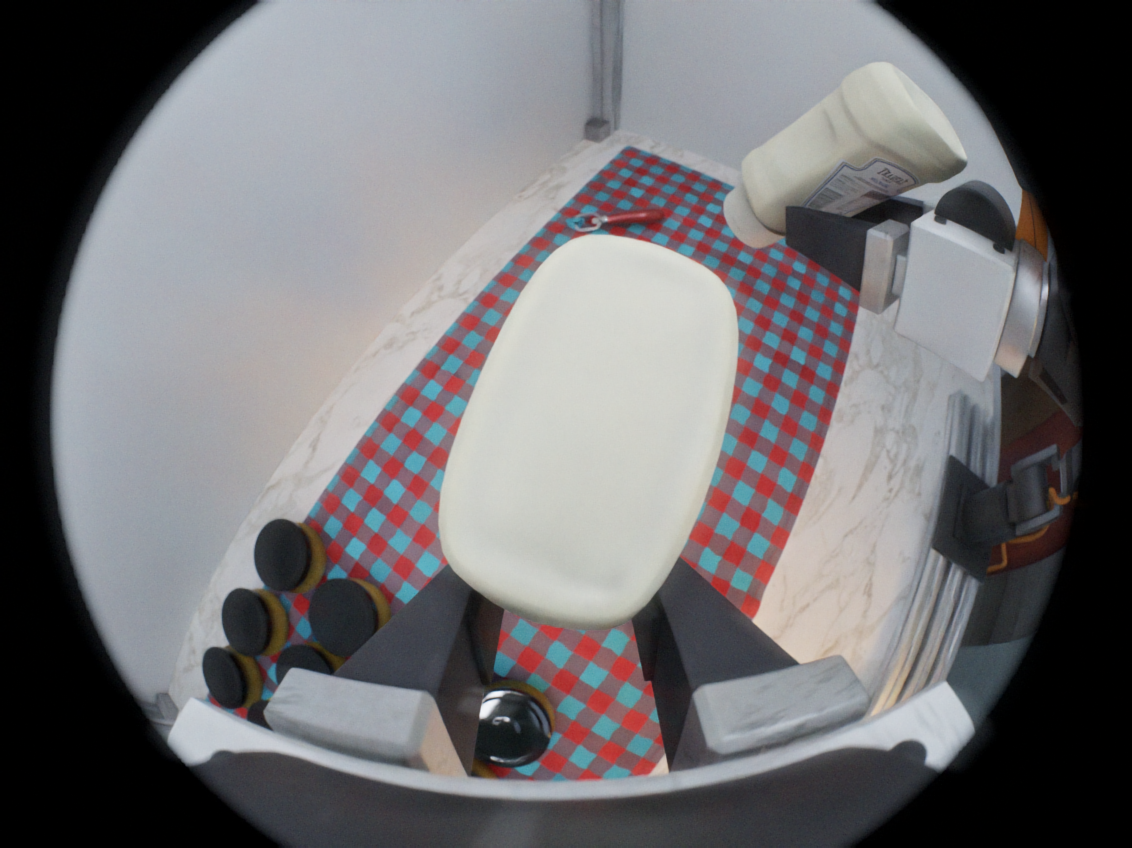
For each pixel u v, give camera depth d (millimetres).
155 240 204
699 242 585
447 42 339
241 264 304
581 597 56
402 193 441
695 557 414
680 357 64
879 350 504
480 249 596
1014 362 97
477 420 62
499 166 565
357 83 292
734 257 572
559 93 565
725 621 64
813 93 445
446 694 54
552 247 589
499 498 60
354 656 56
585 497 60
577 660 379
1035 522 222
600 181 651
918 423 457
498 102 474
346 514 446
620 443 61
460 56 369
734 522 426
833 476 439
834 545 407
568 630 392
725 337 64
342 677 51
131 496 263
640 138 710
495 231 610
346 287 448
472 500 60
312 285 400
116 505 242
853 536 409
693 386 63
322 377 484
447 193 508
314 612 353
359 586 366
